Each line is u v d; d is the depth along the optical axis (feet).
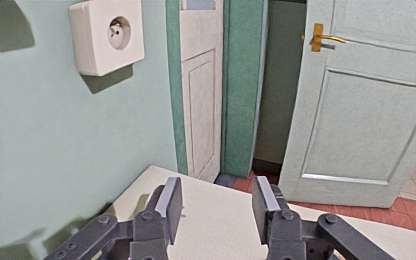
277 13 3.629
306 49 3.052
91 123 0.853
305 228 0.281
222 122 4.713
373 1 2.450
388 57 2.746
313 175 4.164
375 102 3.159
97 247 0.231
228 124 4.738
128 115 1.070
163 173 1.259
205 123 3.960
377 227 0.874
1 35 0.459
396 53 2.683
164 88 1.322
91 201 0.913
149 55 1.116
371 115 3.285
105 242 0.246
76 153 0.800
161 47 1.195
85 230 0.249
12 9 0.467
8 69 0.489
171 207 0.333
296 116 3.627
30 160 0.602
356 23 2.664
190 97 3.238
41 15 0.534
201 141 3.955
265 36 3.929
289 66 4.027
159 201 0.337
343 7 2.613
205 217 0.997
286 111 4.485
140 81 1.100
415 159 3.422
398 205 4.202
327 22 2.768
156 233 0.258
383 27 2.577
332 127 3.580
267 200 0.336
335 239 0.232
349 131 3.533
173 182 0.399
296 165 4.110
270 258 0.197
